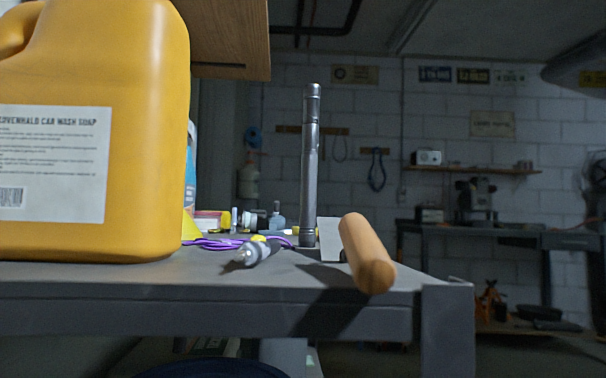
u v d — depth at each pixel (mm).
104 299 252
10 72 333
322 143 3266
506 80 3371
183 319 252
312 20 2661
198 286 253
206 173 2261
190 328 252
